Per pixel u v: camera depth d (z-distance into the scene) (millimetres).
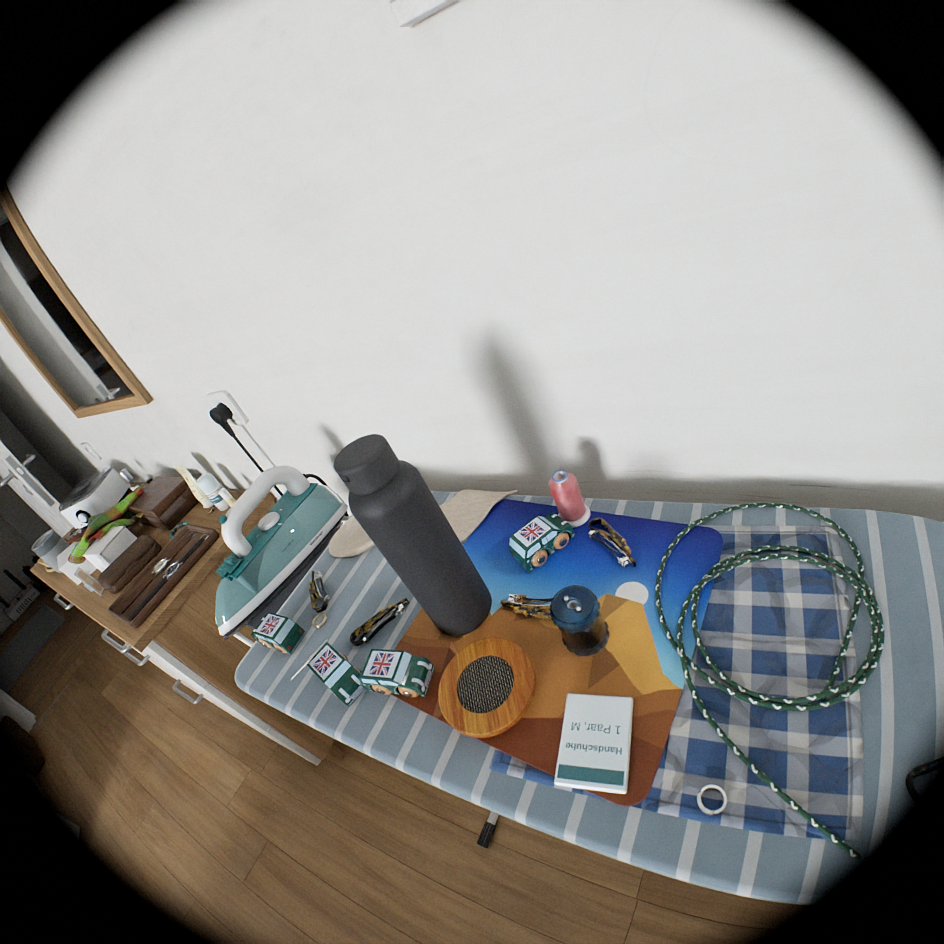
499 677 462
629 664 442
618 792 357
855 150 314
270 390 865
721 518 532
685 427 556
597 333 522
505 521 654
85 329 978
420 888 1059
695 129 356
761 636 415
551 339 551
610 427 602
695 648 432
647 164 390
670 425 563
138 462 1485
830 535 461
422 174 477
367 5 379
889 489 491
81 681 2170
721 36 303
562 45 351
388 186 501
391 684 485
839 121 306
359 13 386
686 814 333
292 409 878
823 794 305
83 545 1150
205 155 563
